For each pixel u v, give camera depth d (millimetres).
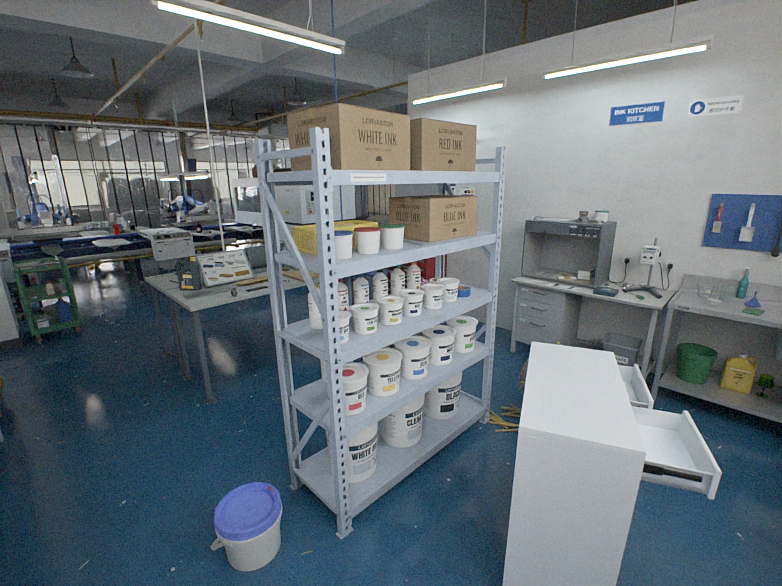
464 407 2799
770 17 2535
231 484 2268
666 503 2073
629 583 1658
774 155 2673
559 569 1446
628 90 3227
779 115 2611
